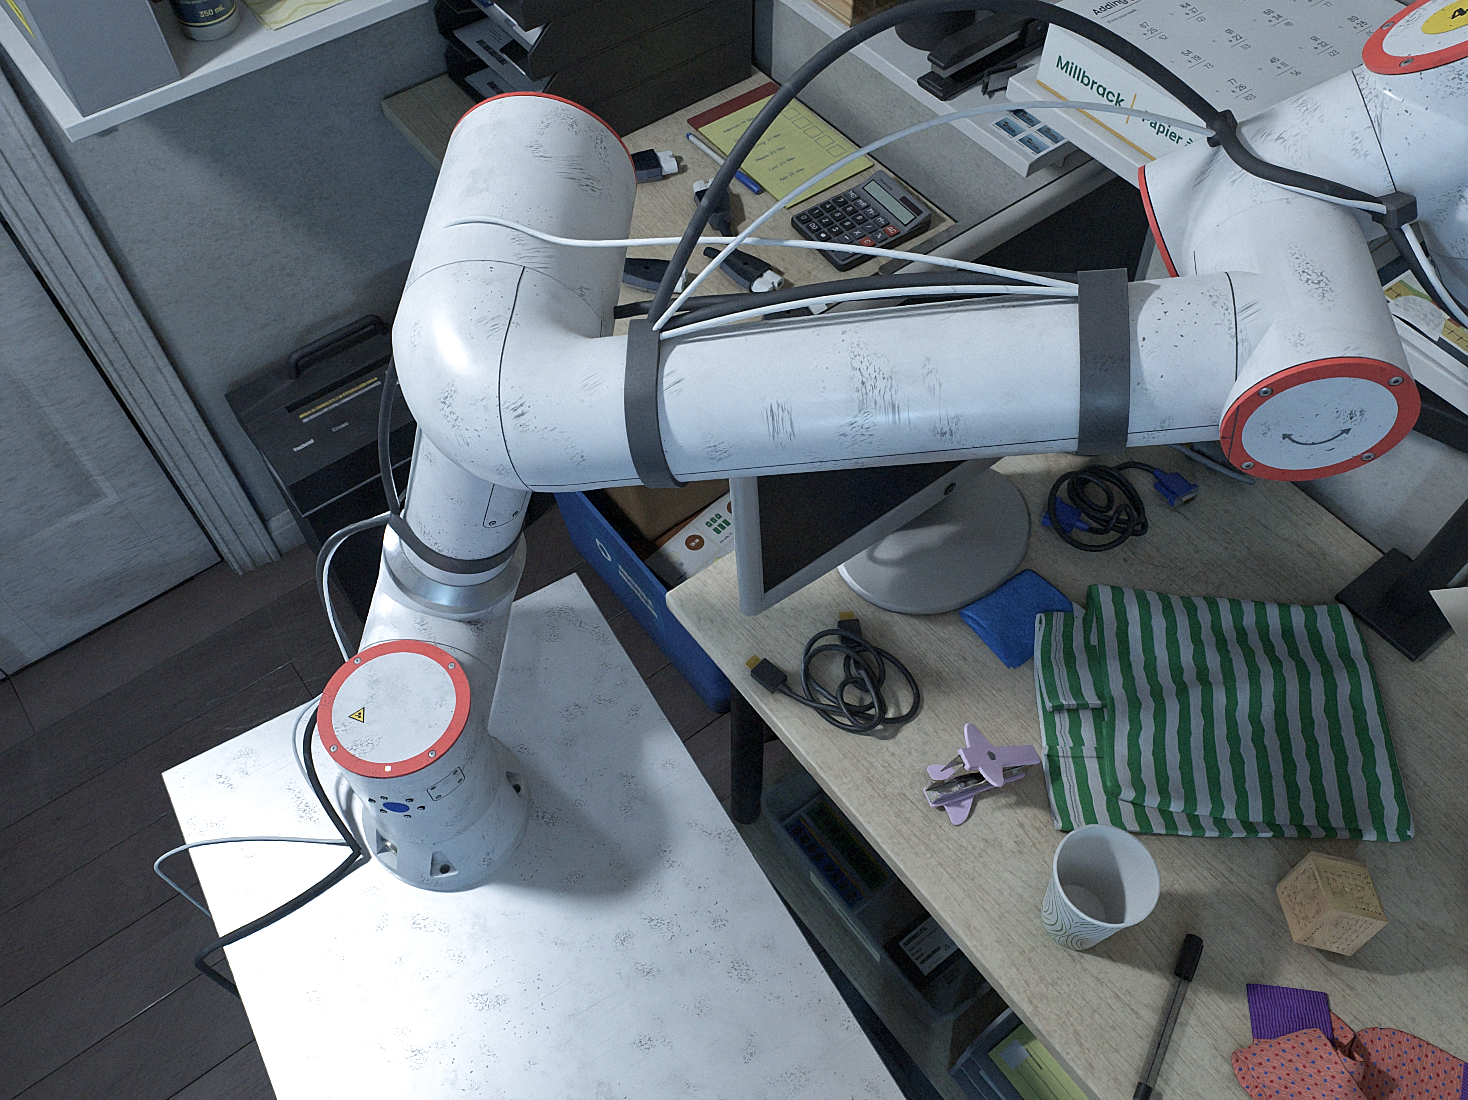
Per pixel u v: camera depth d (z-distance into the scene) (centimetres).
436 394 59.1
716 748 187.3
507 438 58.0
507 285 59.7
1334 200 53.5
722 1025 98.0
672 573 193.8
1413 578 110.3
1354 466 53.6
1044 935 97.8
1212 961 96.6
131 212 150.1
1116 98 87.6
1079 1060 92.4
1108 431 53.2
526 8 133.6
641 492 189.6
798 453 56.3
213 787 109.8
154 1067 161.2
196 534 197.9
